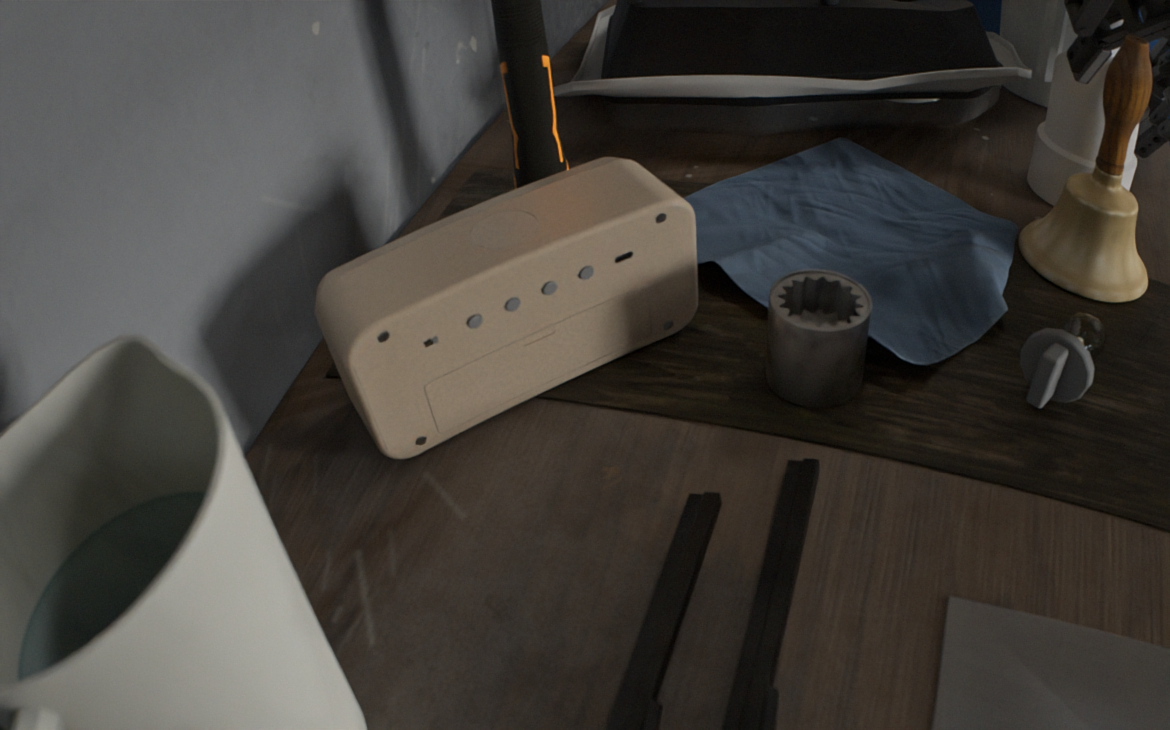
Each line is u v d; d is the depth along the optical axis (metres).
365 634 0.391
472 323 0.382
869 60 0.506
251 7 0.317
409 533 0.413
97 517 0.284
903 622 0.383
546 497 0.418
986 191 0.523
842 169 0.530
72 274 0.291
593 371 0.449
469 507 0.417
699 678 0.375
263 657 0.261
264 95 0.358
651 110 0.576
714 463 0.422
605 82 0.511
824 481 0.416
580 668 0.379
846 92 0.511
